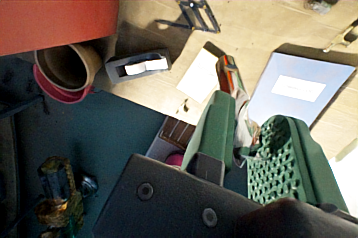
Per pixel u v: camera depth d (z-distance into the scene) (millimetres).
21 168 2271
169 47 468
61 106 1788
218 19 424
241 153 95
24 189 2440
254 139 96
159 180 52
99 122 1807
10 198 2112
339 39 403
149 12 441
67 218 1907
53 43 300
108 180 2171
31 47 270
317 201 70
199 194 53
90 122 1824
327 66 423
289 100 466
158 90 527
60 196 1790
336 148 520
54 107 1806
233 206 53
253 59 449
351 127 489
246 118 107
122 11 450
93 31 383
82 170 2157
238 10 411
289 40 422
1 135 1713
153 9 437
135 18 452
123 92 549
